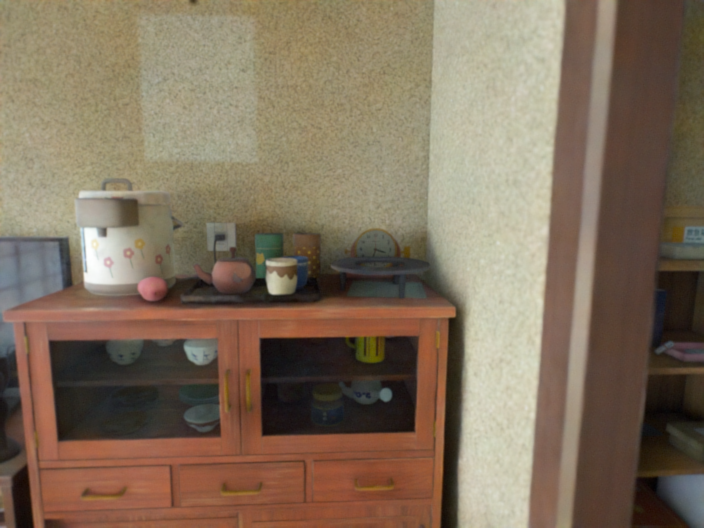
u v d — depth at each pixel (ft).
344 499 3.413
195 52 4.239
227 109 4.332
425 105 4.447
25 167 4.291
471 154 3.229
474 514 3.181
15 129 4.236
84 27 4.147
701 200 4.774
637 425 1.840
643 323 1.776
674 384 4.952
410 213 4.593
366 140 4.459
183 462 3.295
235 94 4.317
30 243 3.850
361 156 4.478
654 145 1.675
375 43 4.332
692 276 4.780
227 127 4.356
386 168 4.511
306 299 3.292
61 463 3.236
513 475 2.531
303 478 3.368
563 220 1.866
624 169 1.680
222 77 4.287
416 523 3.513
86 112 4.254
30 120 4.233
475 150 3.145
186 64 4.250
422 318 3.253
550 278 1.972
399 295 3.458
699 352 4.096
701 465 4.017
